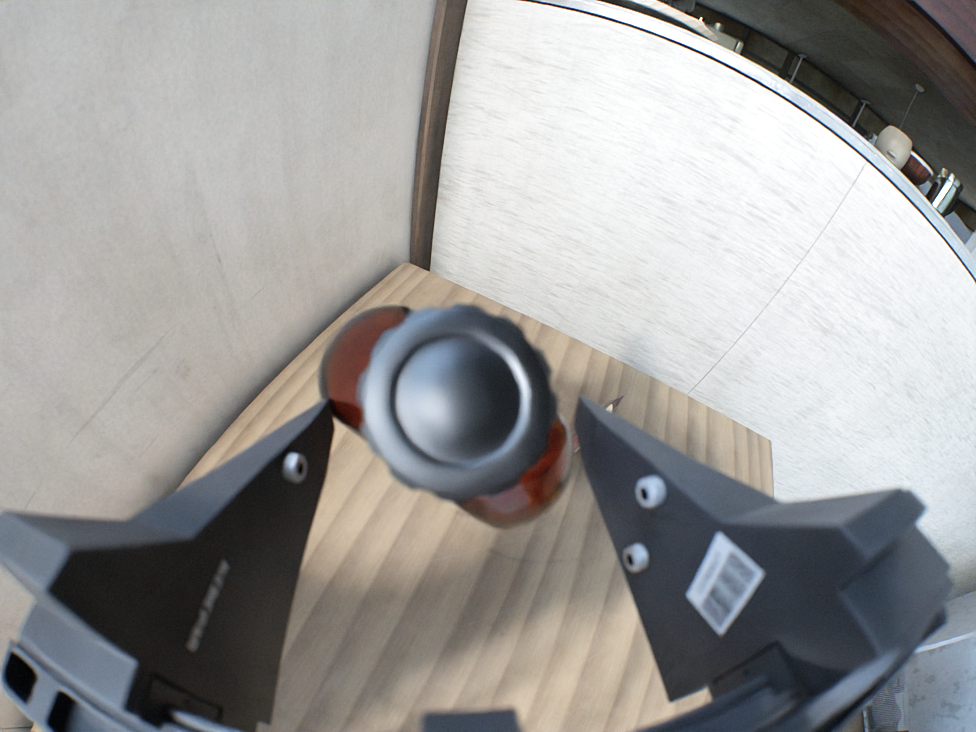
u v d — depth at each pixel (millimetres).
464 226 556
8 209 55
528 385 55
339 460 326
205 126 164
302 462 67
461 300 508
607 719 205
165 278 194
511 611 267
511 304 627
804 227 323
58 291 107
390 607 250
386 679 207
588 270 517
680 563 54
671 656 53
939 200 364
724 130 304
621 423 82
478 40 340
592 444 88
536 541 315
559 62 330
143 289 177
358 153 338
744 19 2379
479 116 418
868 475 478
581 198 446
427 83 360
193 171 176
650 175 384
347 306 474
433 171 483
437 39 314
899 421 379
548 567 300
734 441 442
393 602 253
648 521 65
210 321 258
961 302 219
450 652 234
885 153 408
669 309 498
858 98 2304
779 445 556
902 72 1029
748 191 336
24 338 88
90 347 144
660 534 61
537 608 273
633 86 317
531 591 282
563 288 559
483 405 52
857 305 335
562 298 572
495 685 220
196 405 272
